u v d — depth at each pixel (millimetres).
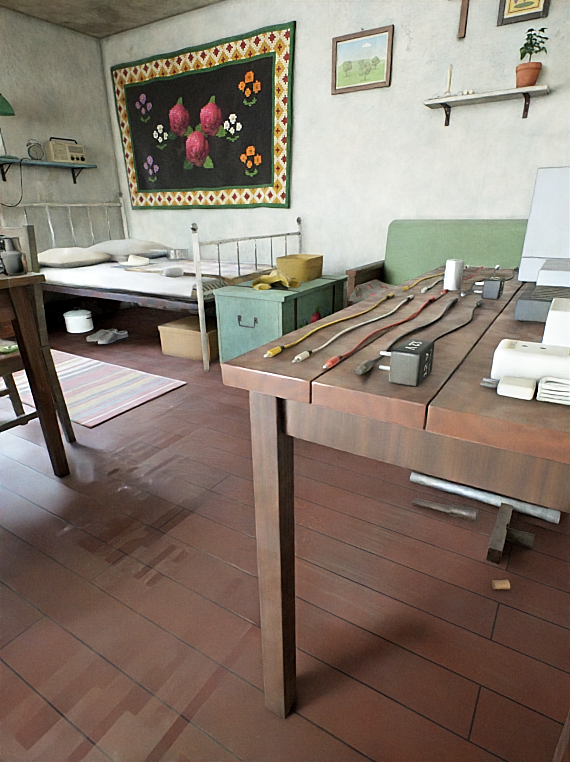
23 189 3548
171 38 3482
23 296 1461
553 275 919
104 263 3723
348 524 1433
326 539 1370
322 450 1869
